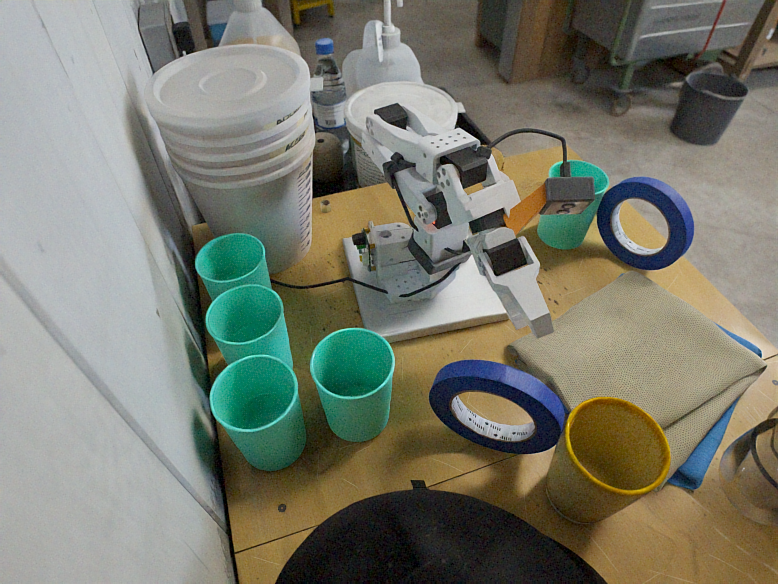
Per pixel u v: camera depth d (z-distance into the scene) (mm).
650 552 420
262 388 482
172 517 306
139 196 452
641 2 2126
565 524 438
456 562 267
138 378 313
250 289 506
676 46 2346
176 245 580
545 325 402
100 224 315
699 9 2219
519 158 819
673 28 2257
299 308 611
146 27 687
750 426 496
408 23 3520
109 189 355
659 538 428
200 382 506
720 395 489
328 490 463
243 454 462
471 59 3104
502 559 273
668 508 445
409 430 502
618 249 653
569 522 439
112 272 316
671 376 512
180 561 296
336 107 907
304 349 570
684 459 456
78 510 193
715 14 2270
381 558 271
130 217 396
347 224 714
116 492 234
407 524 290
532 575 270
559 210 460
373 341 469
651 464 388
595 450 450
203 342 593
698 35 2336
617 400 400
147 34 694
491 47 3227
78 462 205
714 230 2012
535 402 401
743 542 422
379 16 3620
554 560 290
